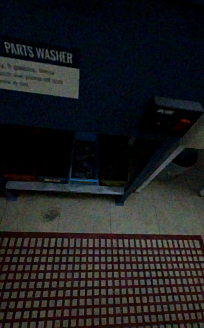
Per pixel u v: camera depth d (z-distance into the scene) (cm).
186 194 114.1
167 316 75.4
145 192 109.7
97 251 85.5
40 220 89.4
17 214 89.2
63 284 75.7
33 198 95.4
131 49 28.0
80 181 83.3
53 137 99.5
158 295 79.1
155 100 34.6
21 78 32.2
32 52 28.3
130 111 39.3
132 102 37.2
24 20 24.6
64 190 83.4
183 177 122.0
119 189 88.8
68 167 91.0
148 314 74.5
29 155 84.2
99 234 90.2
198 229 101.3
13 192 90.0
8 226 85.3
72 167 90.0
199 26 25.4
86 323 69.7
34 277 75.4
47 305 70.7
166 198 109.7
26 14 24.0
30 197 95.4
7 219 87.0
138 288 79.6
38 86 33.6
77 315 70.5
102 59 29.4
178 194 113.0
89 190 85.6
